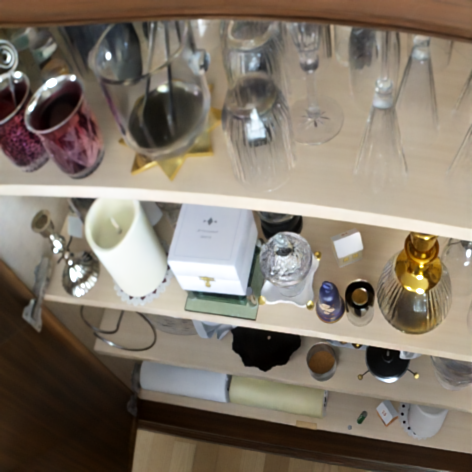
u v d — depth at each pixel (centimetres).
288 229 88.9
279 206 59.3
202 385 129.9
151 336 112.1
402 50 65.9
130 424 129.9
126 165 59.1
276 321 88.4
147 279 84.8
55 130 49.2
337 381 111.8
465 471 137.1
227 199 58.9
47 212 74.3
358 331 88.7
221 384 129.8
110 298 87.9
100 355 114.3
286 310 89.0
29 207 79.9
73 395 100.6
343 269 91.6
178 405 137.1
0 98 52.5
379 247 93.1
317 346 110.6
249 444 138.5
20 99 54.4
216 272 77.6
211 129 60.3
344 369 112.6
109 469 118.2
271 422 137.6
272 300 88.2
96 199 76.0
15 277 77.7
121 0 28.0
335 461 140.0
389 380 110.6
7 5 27.9
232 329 110.1
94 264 88.2
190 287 82.4
